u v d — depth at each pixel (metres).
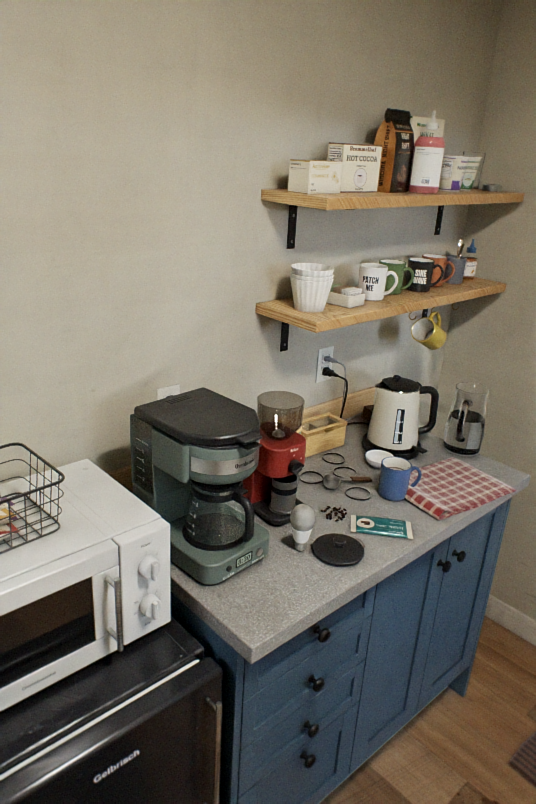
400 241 2.101
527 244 2.180
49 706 1.120
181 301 1.577
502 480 1.836
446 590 1.824
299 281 1.646
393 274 1.824
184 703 1.177
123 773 1.122
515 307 2.261
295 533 1.435
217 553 1.349
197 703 1.204
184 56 1.374
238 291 1.692
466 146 2.181
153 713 1.129
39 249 1.295
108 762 1.085
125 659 1.229
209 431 1.258
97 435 1.535
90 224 1.352
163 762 1.191
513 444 2.386
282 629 1.230
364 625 1.545
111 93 1.292
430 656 1.904
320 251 1.857
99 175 1.331
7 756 1.027
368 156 1.673
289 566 1.412
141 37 1.297
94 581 1.137
